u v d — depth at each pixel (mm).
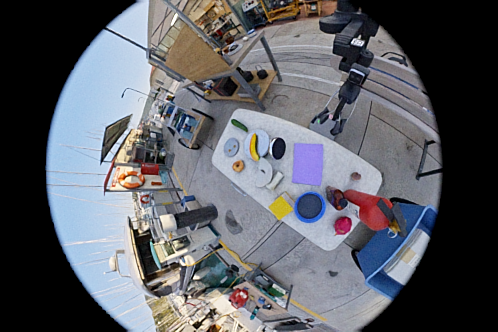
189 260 1637
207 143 1943
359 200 217
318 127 806
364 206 178
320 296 552
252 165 684
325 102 858
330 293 497
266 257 1123
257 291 691
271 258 1082
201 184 1957
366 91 323
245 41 574
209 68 661
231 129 810
